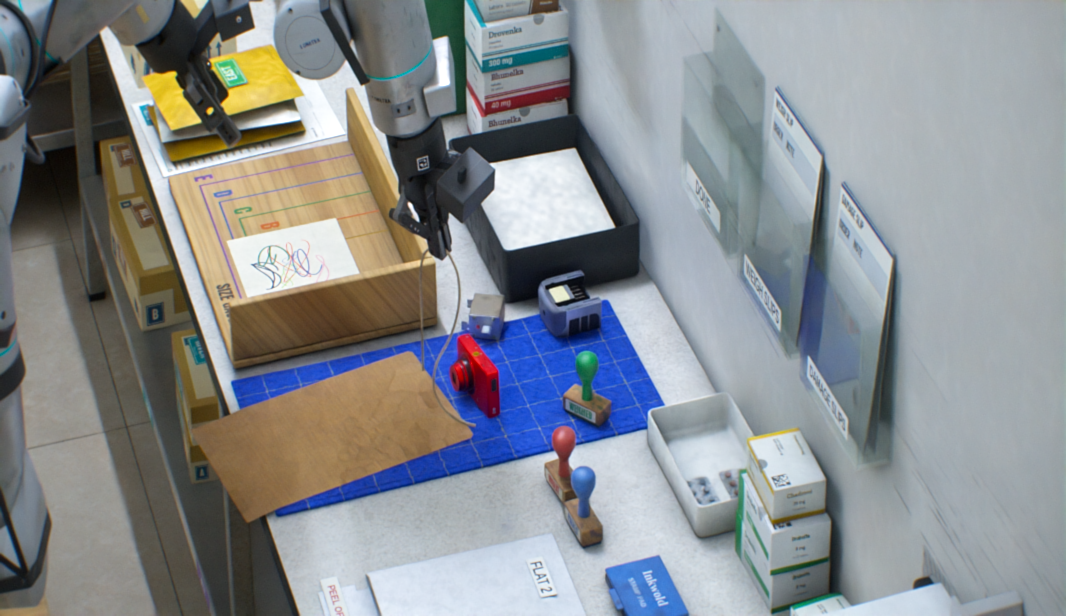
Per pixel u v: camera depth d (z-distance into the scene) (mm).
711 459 3833
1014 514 3064
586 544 3693
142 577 4992
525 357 4017
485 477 3815
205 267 4182
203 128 4441
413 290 4046
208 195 4332
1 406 3180
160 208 4336
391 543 3711
